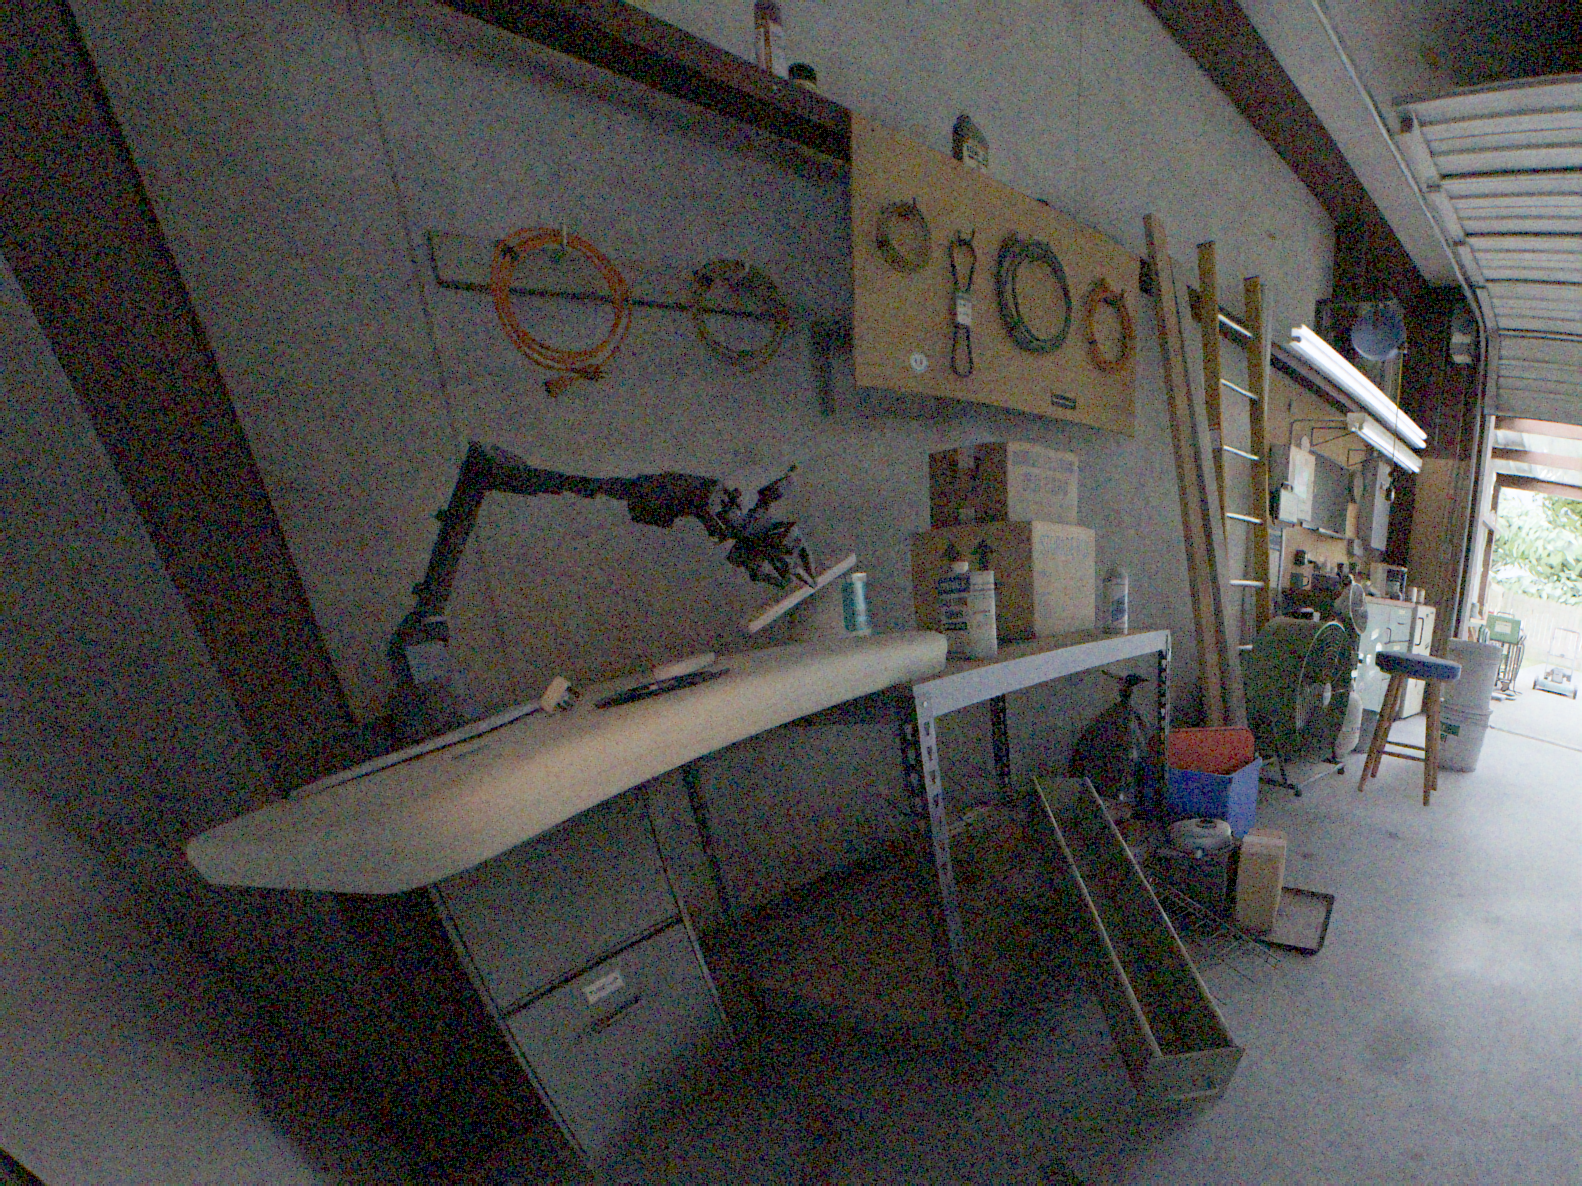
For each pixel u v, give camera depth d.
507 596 0.839
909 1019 1.242
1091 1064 1.346
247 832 0.309
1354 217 2.250
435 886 0.621
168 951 0.429
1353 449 3.555
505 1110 1.030
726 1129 1.135
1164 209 1.583
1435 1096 1.307
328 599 0.551
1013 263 1.163
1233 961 1.684
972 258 1.091
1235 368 2.405
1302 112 1.521
